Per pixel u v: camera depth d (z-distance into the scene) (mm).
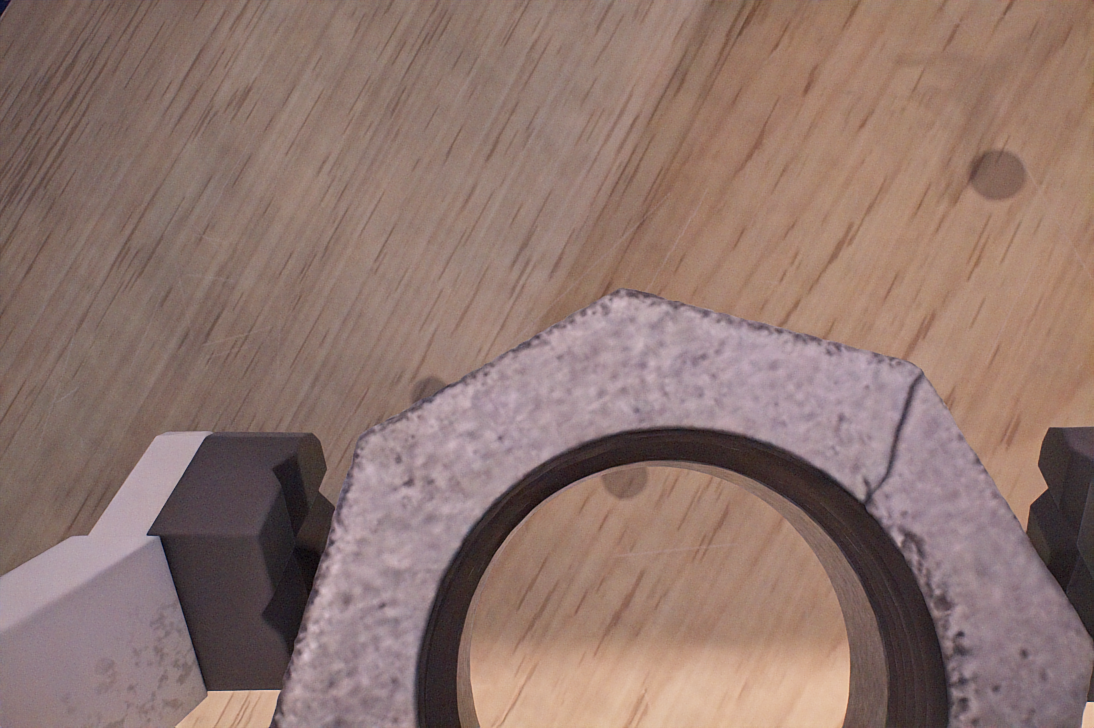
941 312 185
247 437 101
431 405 92
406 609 89
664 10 212
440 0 224
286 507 96
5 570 213
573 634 185
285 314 213
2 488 218
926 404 90
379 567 90
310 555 104
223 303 217
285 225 219
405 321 207
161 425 213
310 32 229
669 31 210
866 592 99
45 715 84
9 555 214
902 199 192
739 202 198
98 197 230
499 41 218
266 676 97
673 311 93
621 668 182
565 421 91
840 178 195
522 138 212
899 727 93
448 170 213
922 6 200
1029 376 180
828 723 173
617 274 200
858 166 195
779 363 91
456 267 208
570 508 191
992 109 192
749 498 185
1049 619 87
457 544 90
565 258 203
